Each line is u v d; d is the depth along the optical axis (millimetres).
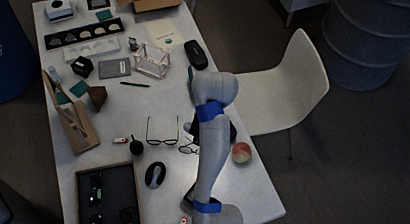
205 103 763
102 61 1694
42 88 2528
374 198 2145
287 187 2170
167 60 1719
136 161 1432
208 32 2858
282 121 1889
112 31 1789
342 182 2195
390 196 2153
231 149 1469
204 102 764
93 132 1478
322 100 2524
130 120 1534
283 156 2282
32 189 2130
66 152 1446
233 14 2976
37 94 2500
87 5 1914
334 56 2454
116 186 1366
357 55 2314
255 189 1379
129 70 1669
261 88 2013
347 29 2238
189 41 1730
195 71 1686
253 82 2032
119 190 1357
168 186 1378
